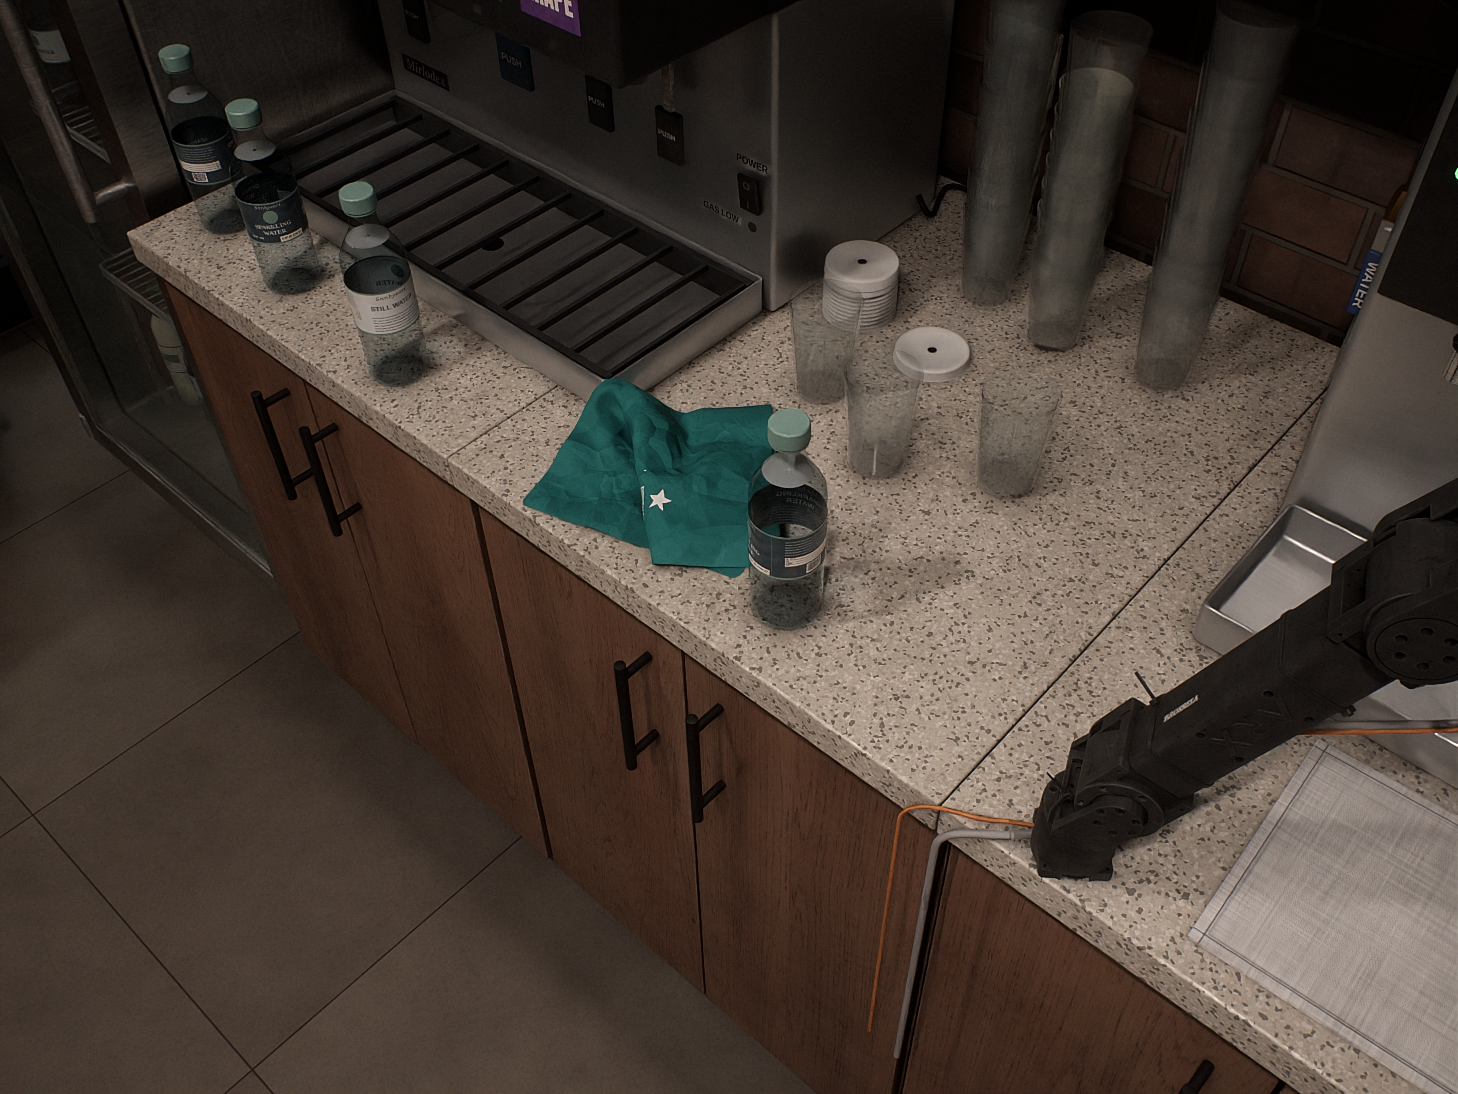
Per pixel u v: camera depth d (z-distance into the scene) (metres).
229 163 1.535
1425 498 0.736
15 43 1.464
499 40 1.443
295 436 1.647
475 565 1.477
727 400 1.374
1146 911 0.975
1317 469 1.170
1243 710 0.808
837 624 1.165
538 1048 1.825
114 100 1.544
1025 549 1.225
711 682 1.237
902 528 1.245
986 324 1.457
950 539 1.235
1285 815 1.025
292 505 1.811
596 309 1.471
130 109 1.563
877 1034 1.434
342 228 1.532
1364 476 1.141
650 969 1.902
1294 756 1.066
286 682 2.263
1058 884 0.990
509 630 1.516
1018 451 1.316
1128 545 1.227
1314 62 1.299
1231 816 1.029
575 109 1.510
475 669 1.670
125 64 1.533
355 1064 1.812
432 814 2.082
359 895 1.987
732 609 1.178
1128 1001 1.047
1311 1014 0.917
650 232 1.511
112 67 1.523
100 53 1.506
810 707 1.104
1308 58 1.301
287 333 1.458
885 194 1.526
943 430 1.339
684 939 1.696
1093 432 1.335
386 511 1.575
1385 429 1.103
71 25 1.479
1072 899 0.983
